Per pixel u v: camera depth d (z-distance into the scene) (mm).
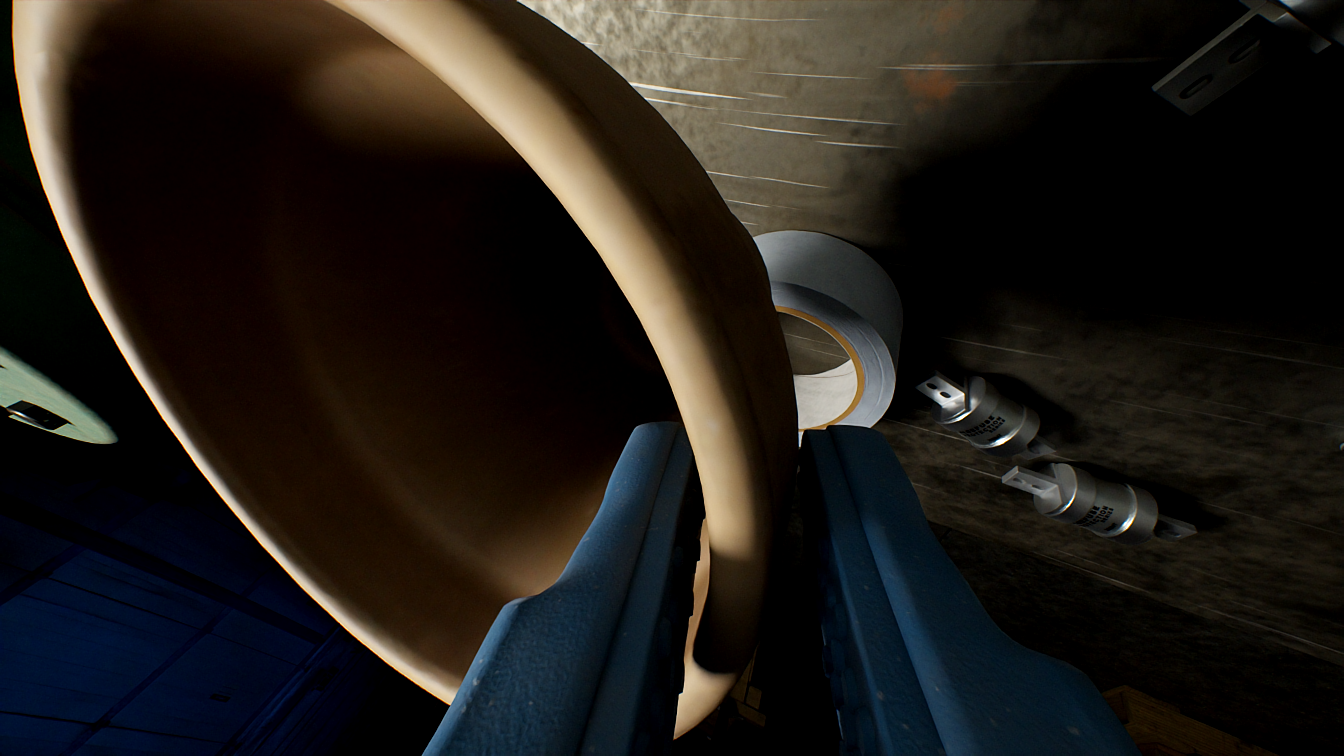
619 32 194
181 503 3116
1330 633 271
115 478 3036
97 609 3835
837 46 171
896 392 262
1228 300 184
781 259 201
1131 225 177
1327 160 155
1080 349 212
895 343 203
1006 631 1968
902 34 163
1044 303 203
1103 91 157
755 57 181
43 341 192
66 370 200
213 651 4627
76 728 4000
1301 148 154
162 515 3952
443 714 1886
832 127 186
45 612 3619
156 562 3963
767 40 177
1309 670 1499
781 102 187
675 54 191
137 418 241
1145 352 204
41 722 3821
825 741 4286
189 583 4200
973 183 183
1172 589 289
